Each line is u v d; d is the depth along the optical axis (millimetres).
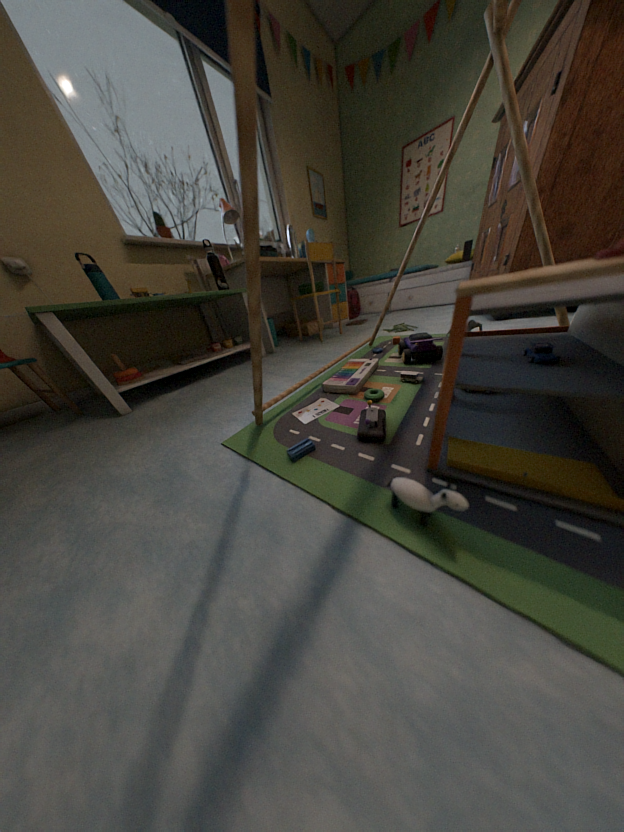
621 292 237
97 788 172
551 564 237
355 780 156
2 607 304
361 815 147
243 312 1507
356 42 2246
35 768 186
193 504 405
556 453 353
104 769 179
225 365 1455
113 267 1252
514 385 333
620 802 139
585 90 807
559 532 262
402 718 174
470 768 154
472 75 1952
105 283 1002
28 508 479
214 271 1242
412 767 157
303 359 1241
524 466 337
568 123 850
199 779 167
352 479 385
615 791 142
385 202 2731
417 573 253
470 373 397
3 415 1038
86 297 1188
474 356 468
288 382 929
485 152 2106
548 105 896
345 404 646
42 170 1020
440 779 152
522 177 620
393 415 548
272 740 175
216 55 1475
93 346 1240
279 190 2156
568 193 939
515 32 1758
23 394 1079
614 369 326
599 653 183
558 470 322
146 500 436
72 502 471
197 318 1667
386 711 177
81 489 506
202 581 285
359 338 1495
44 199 1035
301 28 1987
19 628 277
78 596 297
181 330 1591
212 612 254
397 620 221
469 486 335
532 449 368
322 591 253
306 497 374
